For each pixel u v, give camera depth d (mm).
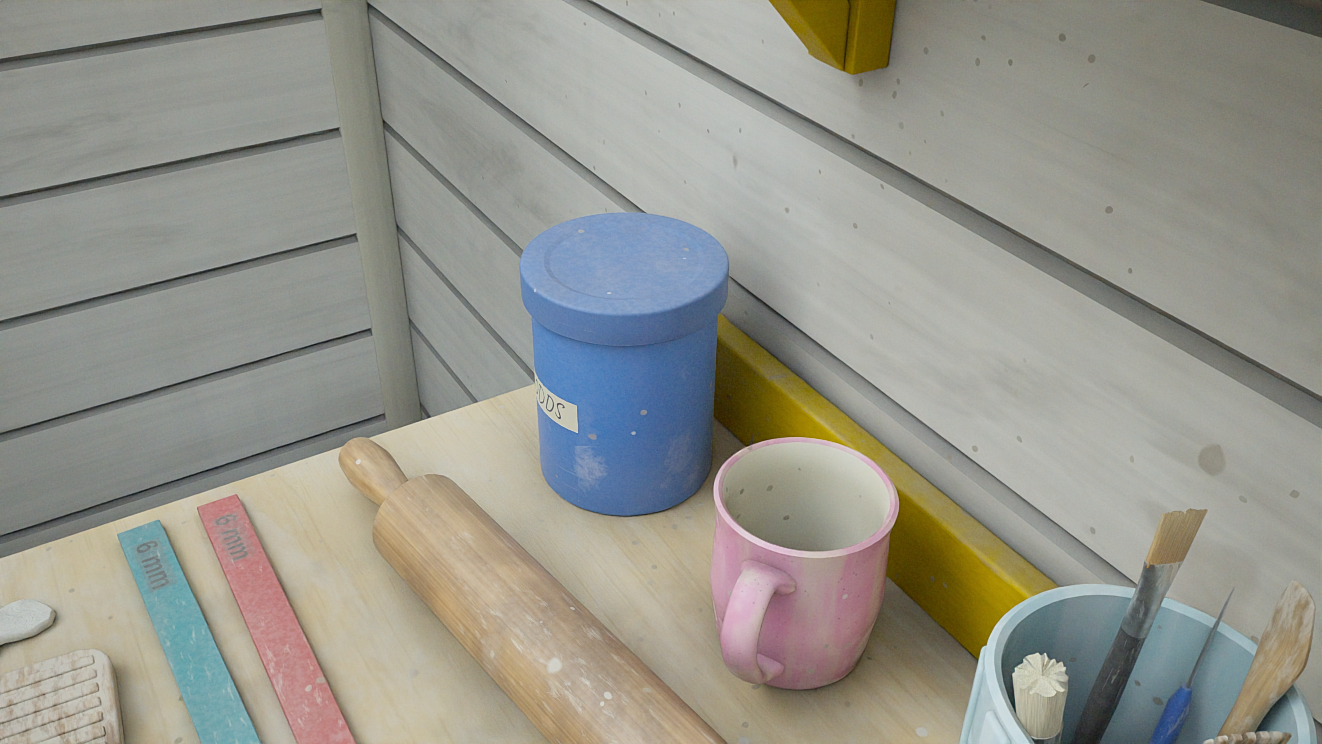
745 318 688
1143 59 405
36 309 1105
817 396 632
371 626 572
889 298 566
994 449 532
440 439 696
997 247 493
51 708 514
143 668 549
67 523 1232
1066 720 422
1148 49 403
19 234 1063
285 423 1314
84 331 1140
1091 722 388
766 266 652
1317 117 359
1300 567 411
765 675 513
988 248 498
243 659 554
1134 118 416
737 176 651
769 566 493
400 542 565
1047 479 508
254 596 580
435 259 1178
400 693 538
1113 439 469
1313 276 375
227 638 565
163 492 1275
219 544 611
